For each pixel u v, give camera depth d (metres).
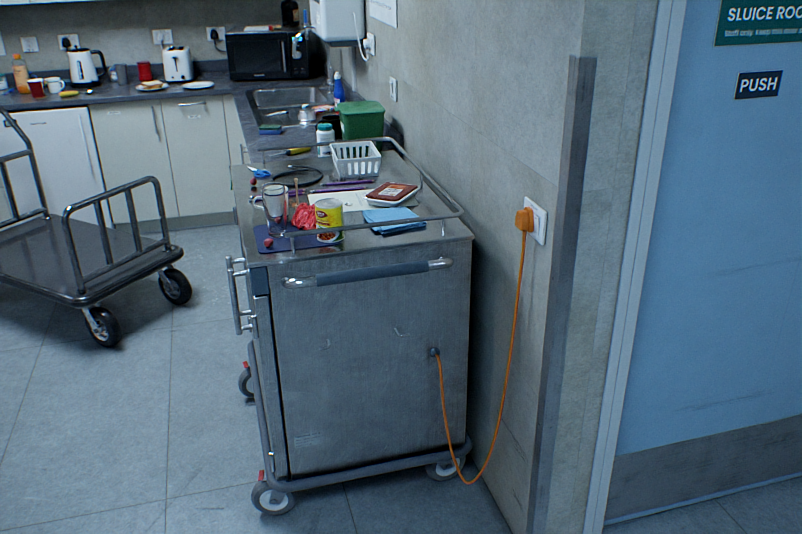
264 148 2.520
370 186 2.313
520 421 2.025
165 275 3.529
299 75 4.302
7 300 3.668
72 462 2.537
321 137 2.787
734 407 2.154
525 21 1.653
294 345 1.942
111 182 4.206
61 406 2.839
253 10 4.544
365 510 2.316
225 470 2.494
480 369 2.312
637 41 1.456
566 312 1.717
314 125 3.318
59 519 2.288
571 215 1.597
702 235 1.818
